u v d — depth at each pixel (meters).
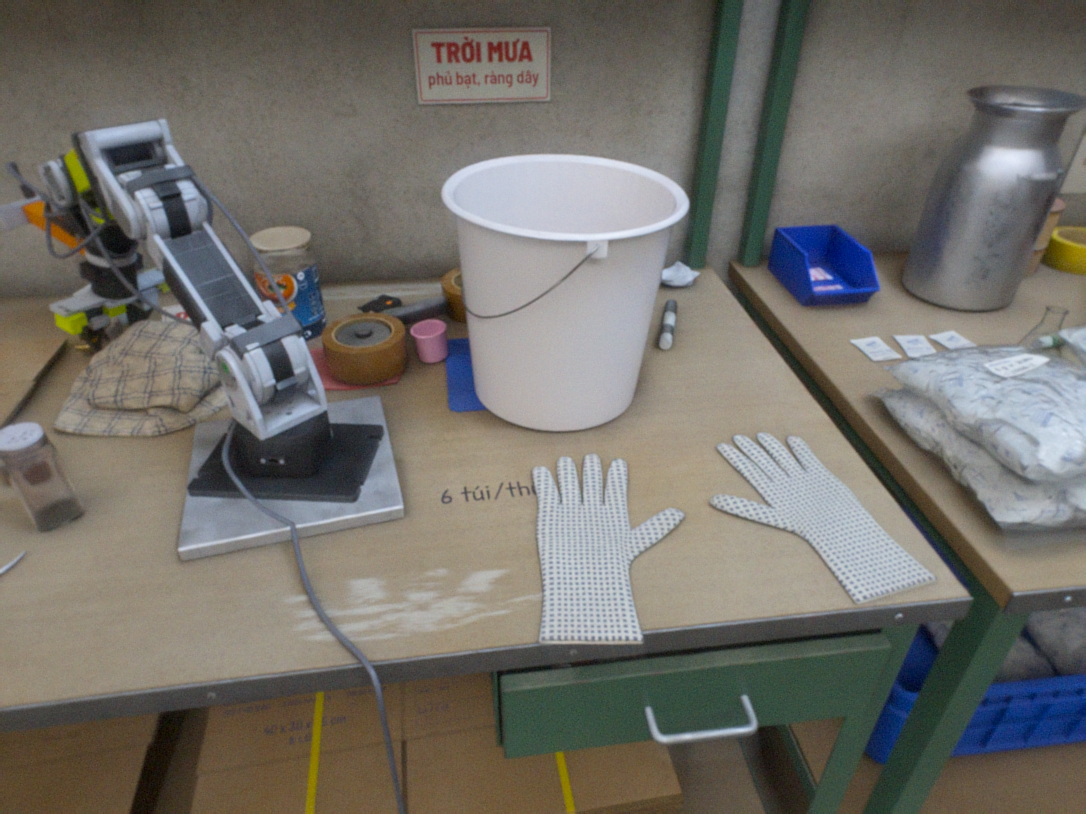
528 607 0.684
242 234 0.753
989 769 1.237
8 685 0.618
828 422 0.926
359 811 1.054
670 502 0.803
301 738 1.143
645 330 0.879
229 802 1.065
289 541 0.752
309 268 1.035
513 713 0.715
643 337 0.883
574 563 0.722
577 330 0.809
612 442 0.890
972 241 1.109
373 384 0.987
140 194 0.737
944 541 0.834
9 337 1.089
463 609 0.682
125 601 0.689
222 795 1.073
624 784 1.086
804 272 1.172
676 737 0.714
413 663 0.641
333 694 1.204
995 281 1.133
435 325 1.046
